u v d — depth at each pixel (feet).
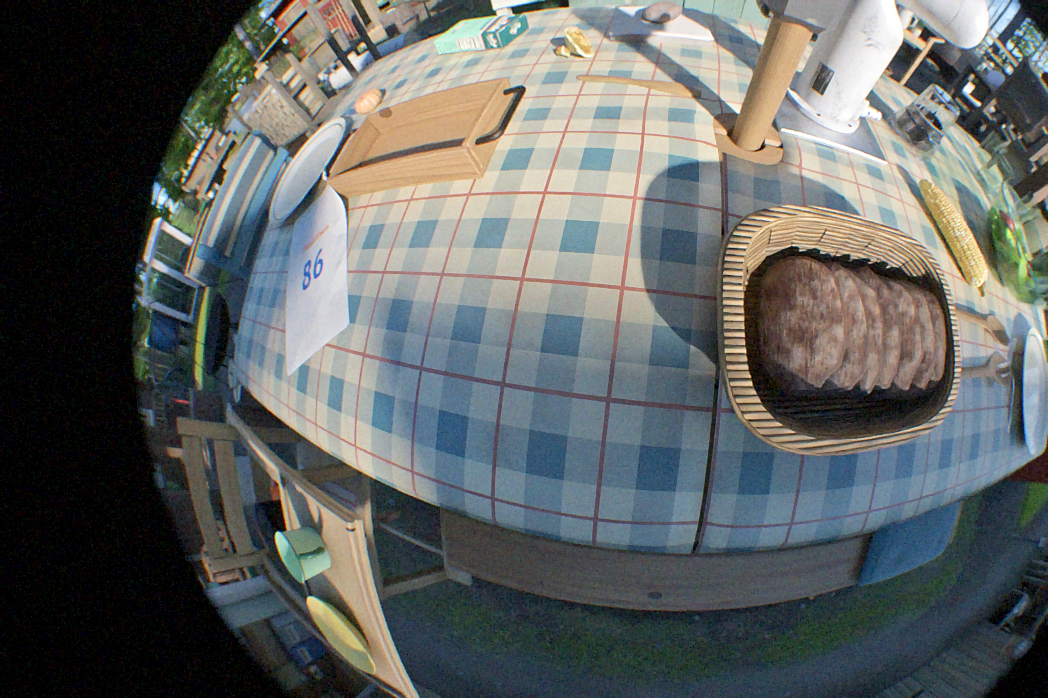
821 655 2.340
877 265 0.834
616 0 3.540
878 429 0.642
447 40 1.064
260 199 1.180
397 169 0.839
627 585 1.506
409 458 0.751
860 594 2.587
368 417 0.769
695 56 1.129
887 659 2.062
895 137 1.081
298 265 0.896
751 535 0.730
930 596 2.367
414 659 2.151
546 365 0.824
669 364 0.829
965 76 2.854
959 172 1.086
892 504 0.725
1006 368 0.792
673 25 1.135
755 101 0.785
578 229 0.910
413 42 4.336
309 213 0.960
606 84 1.063
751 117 0.856
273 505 0.695
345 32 6.001
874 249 0.780
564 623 2.605
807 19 0.413
